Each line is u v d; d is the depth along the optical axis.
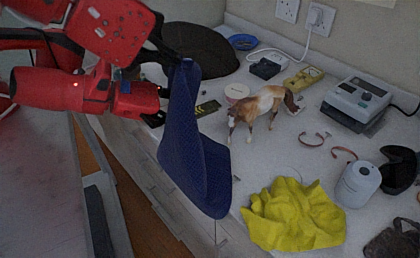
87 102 0.576
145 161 0.960
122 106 0.606
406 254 0.475
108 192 1.387
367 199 0.524
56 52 0.596
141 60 0.450
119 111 0.614
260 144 0.668
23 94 0.525
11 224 0.573
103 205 1.330
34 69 0.540
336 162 0.627
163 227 1.410
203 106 0.754
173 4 0.929
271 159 0.635
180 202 0.929
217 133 0.695
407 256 0.473
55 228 0.565
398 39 0.686
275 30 0.966
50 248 0.537
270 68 0.873
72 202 0.607
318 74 0.833
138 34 0.410
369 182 0.488
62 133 0.756
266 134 0.691
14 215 0.587
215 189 0.572
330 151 0.650
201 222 0.847
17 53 1.832
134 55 0.428
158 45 0.442
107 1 0.368
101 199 1.333
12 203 0.607
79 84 0.567
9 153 0.708
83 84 0.569
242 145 0.666
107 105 0.610
